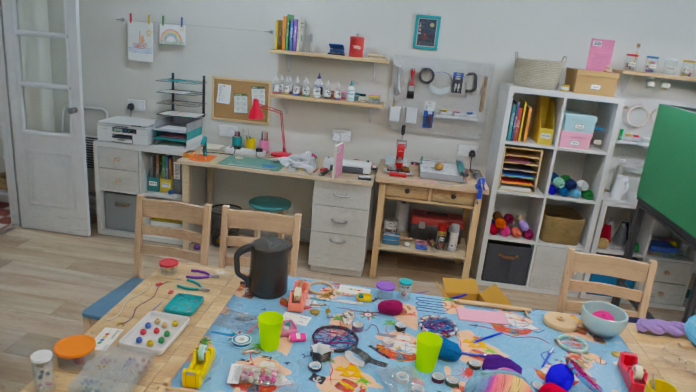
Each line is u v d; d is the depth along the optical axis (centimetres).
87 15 412.3
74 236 410.6
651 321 188.3
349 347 163.3
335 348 164.2
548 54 378.1
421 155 410.8
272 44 400.9
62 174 397.8
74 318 300.6
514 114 357.9
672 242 380.8
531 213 397.6
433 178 364.9
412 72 387.7
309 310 185.3
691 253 370.6
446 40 384.3
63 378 138.8
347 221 371.1
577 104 385.3
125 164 400.3
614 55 372.5
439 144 406.6
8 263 357.2
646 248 368.2
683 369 168.7
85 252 385.0
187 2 399.8
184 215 254.5
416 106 398.0
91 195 430.6
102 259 376.7
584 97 344.7
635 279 233.3
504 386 132.6
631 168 390.8
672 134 310.3
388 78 397.3
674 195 299.6
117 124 396.1
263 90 410.8
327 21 391.1
